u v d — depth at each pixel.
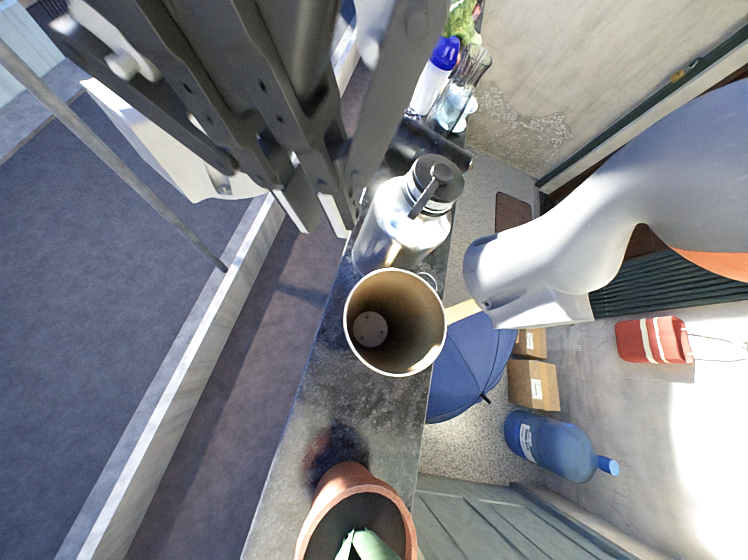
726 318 0.960
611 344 1.301
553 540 0.882
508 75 1.603
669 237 0.287
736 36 1.170
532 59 1.502
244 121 0.087
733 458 0.847
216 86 0.075
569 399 1.413
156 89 0.087
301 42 0.059
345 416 0.395
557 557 0.784
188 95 0.074
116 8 0.055
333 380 0.406
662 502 0.966
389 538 0.271
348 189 0.119
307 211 0.137
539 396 1.355
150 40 0.060
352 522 0.265
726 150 0.219
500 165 2.170
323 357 0.412
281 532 0.329
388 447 0.399
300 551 0.238
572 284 0.393
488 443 1.366
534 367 1.405
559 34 1.377
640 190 0.278
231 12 0.050
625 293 1.271
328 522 0.260
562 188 2.102
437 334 0.331
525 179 2.215
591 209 0.327
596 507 1.149
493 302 0.530
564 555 0.805
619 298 1.290
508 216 1.985
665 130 0.257
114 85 0.083
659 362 1.058
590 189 0.329
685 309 1.077
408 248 0.314
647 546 0.950
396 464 0.395
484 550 0.727
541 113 1.763
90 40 0.075
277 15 0.055
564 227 0.363
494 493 1.177
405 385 0.438
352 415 0.398
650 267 1.205
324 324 0.429
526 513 1.050
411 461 0.403
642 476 1.040
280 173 0.112
